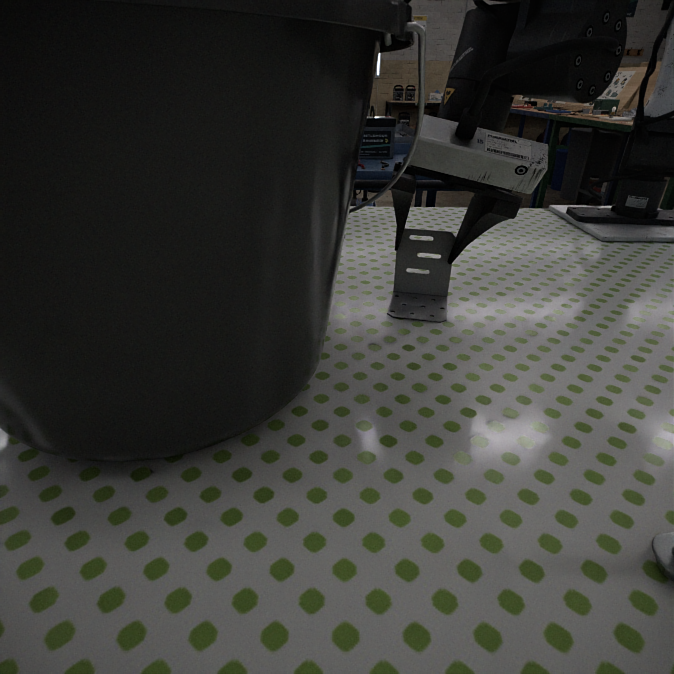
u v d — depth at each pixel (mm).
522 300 503
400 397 345
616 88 3649
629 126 2547
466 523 247
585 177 4562
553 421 323
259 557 228
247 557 228
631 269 592
